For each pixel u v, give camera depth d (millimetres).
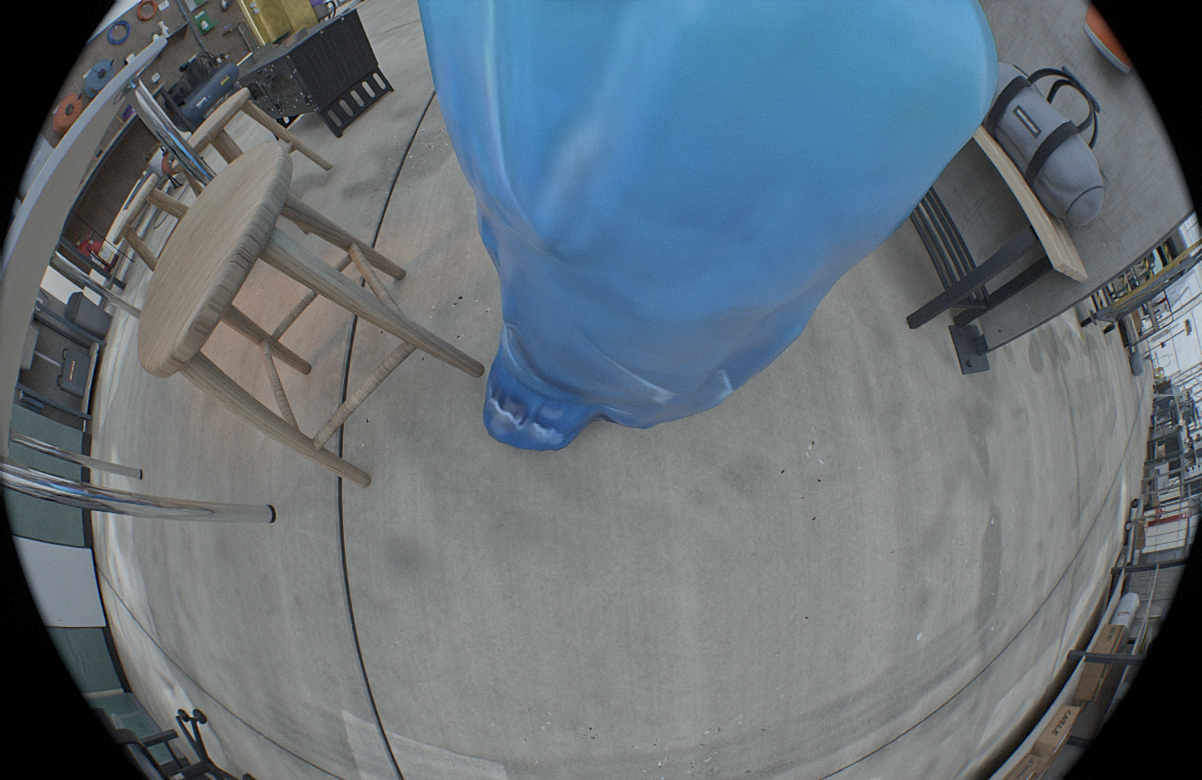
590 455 566
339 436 572
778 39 59
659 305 195
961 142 70
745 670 445
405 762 345
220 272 163
